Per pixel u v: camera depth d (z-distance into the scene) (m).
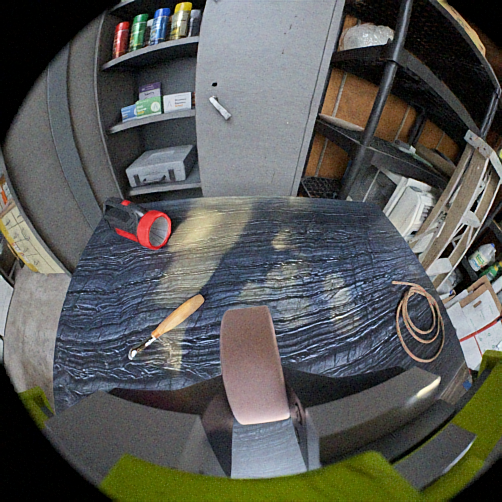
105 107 0.306
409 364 0.282
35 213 0.156
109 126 0.386
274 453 0.161
